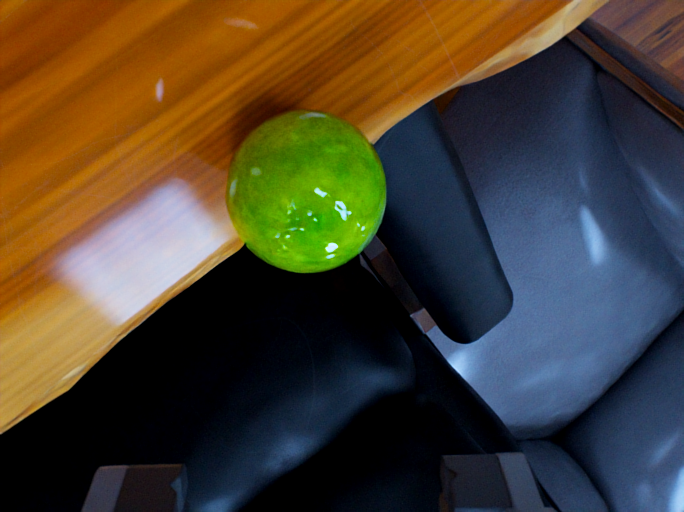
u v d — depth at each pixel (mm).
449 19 341
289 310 704
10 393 356
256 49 306
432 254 571
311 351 690
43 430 736
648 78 926
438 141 506
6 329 333
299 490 676
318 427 681
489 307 654
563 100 991
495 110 1031
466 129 1054
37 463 719
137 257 341
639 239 1161
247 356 700
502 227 1046
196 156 323
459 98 1073
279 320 702
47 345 348
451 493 157
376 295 782
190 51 294
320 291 710
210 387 700
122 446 704
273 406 684
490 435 725
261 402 687
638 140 942
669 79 946
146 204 326
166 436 698
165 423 701
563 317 1153
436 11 335
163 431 699
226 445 686
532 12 361
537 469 1338
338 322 698
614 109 960
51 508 703
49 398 375
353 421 690
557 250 1080
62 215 312
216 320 720
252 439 683
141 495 157
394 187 509
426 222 545
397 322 769
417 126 486
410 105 360
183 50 293
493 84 1041
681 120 894
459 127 1061
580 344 1214
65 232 317
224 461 684
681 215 959
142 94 296
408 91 355
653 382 1383
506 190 1030
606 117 994
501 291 651
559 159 1014
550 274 1097
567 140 1006
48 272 325
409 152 496
